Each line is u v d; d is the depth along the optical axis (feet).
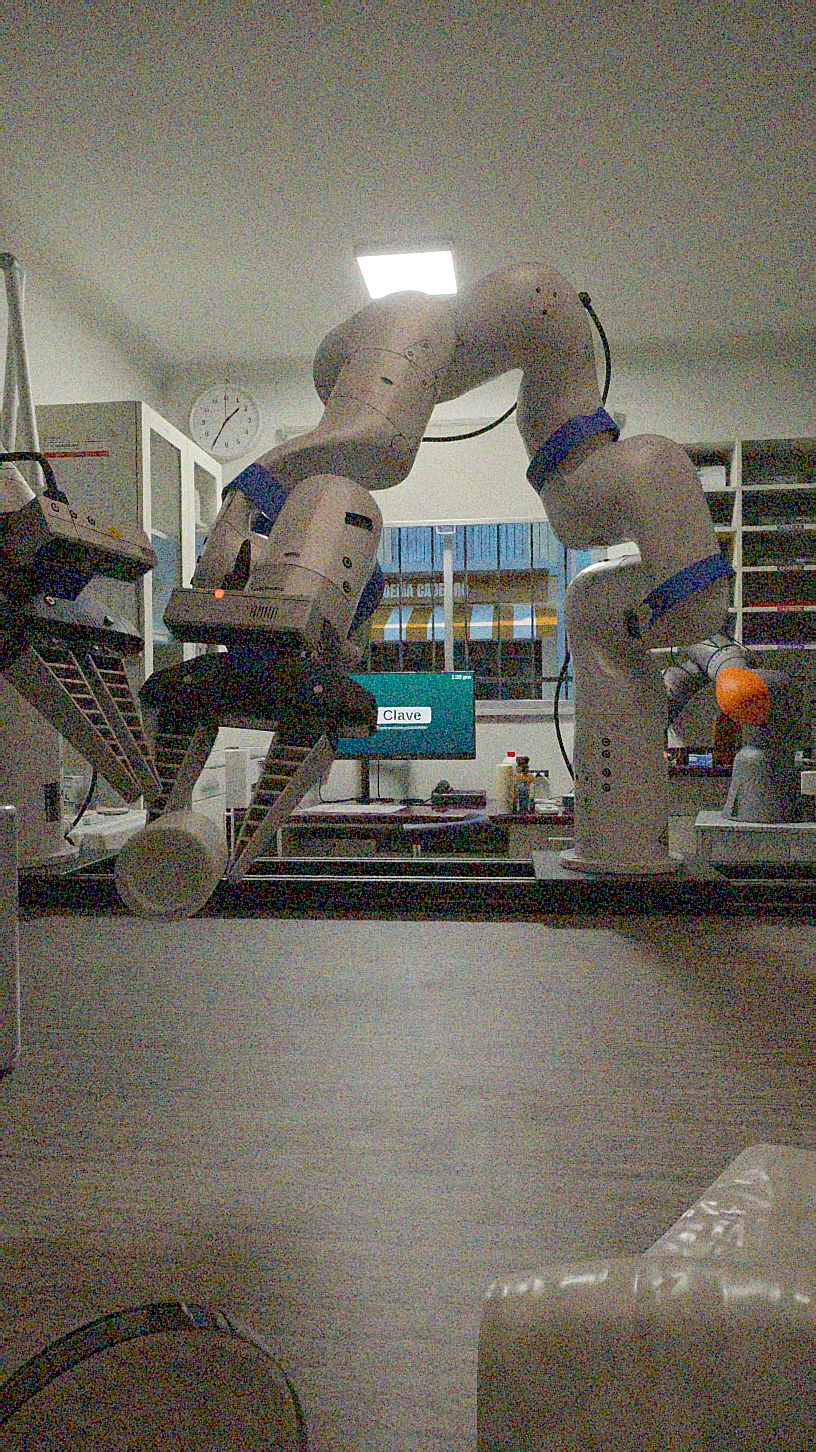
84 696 1.730
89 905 3.181
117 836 7.055
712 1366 0.688
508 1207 1.239
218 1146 1.422
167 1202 1.260
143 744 1.794
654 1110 1.535
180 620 1.827
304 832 11.917
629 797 3.084
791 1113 1.518
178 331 11.450
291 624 1.772
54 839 3.415
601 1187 1.289
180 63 6.735
